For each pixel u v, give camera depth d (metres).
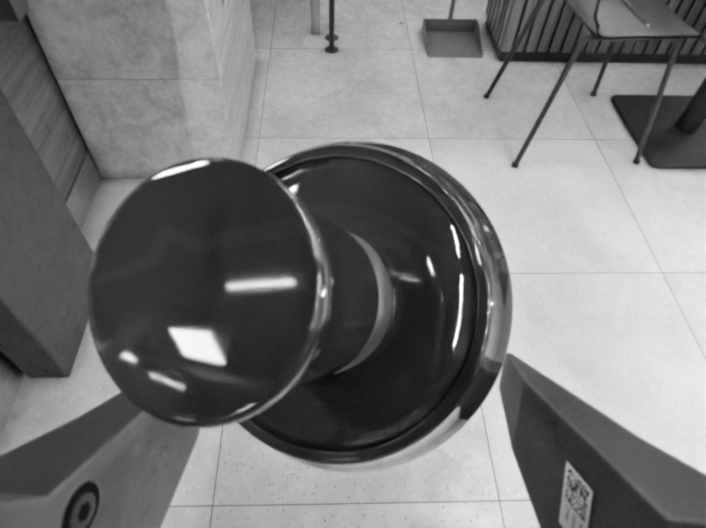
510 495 1.090
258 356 0.054
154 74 1.379
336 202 0.099
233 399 0.055
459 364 0.092
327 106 1.934
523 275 1.457
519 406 0.110
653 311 1.390
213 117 1.491
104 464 0.082
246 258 0.056
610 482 0.079
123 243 0.061
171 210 0.059
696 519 0.067
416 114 1.915
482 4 2.475
